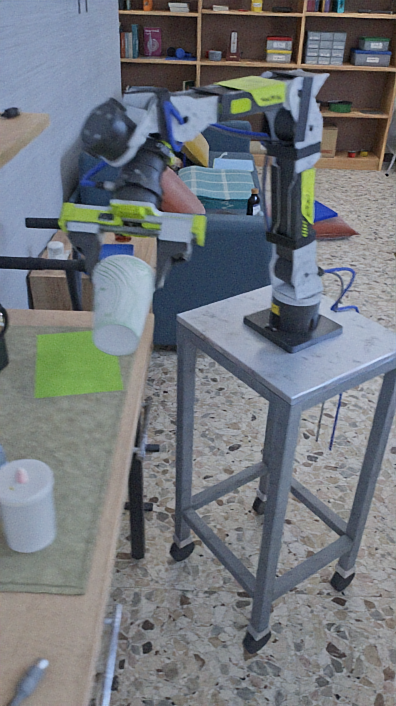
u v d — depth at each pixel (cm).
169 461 193.2
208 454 196.6
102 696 65.2
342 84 496.2
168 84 499.3
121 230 75.8
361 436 206.8
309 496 154.2
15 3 162.8
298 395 98.3
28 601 66.7
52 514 71.9
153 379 232.5
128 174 74.1
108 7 309.2
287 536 168.5
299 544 166.2
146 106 78.3
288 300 109.4
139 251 198.7
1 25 152.6
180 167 329.0
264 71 492.2
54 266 132.3
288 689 132.0
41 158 194.1
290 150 92.7
